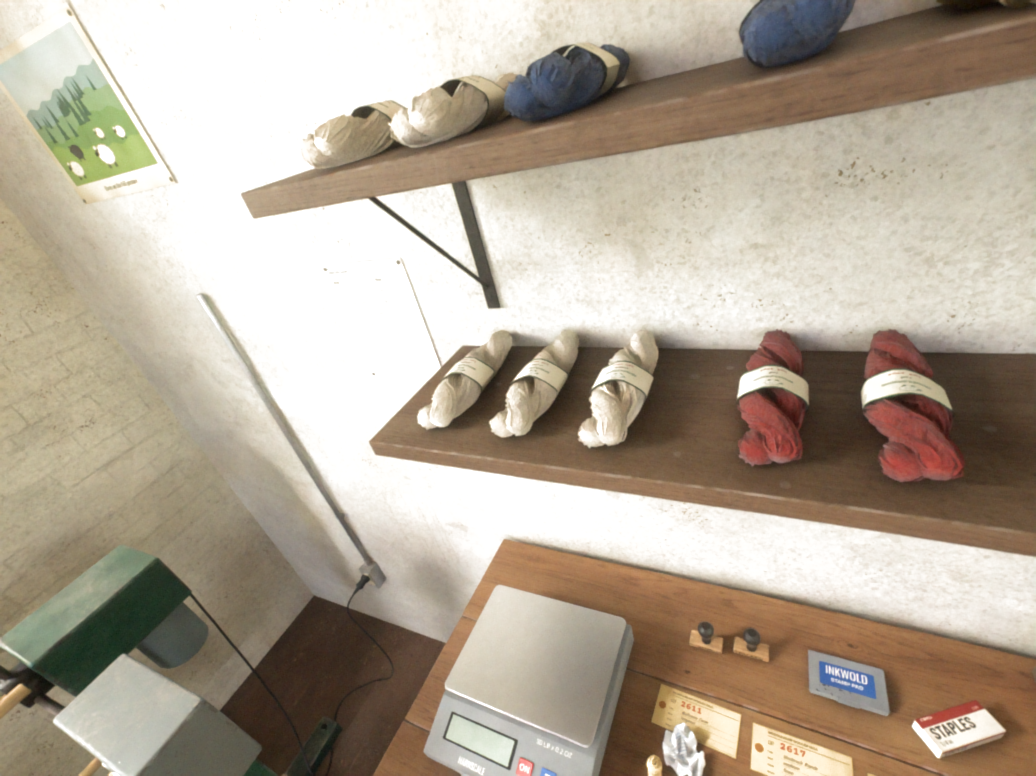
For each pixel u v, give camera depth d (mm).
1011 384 556
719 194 629
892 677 847
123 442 1655
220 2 758
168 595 1218
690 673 923
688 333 763
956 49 269
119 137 1026
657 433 624
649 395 694
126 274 1347
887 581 887
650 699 902
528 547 1261
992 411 529
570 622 973
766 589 1033
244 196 559
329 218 926
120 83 942
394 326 1022
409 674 1946
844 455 524
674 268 711
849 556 889
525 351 891
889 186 554
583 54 453
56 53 959
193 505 1866
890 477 473
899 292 611
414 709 985
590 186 691
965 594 835
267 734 1880
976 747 753
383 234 895
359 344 1104
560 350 782
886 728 793
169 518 1795
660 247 702
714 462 560
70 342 1519
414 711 982
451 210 807
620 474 578
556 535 1234
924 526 449
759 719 839
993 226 538
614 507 1079
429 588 1760
